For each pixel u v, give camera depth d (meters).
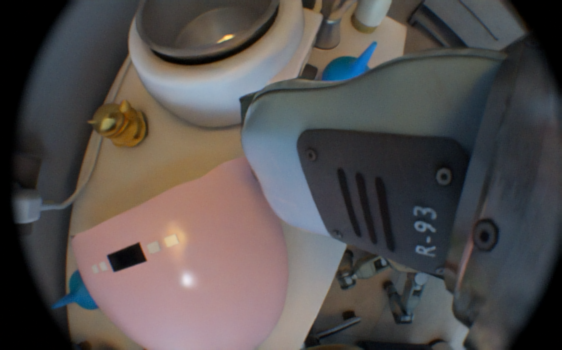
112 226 0.146
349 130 0.050
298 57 0.191
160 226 0.152
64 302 0.149
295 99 0.065
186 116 0.209
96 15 0.169
